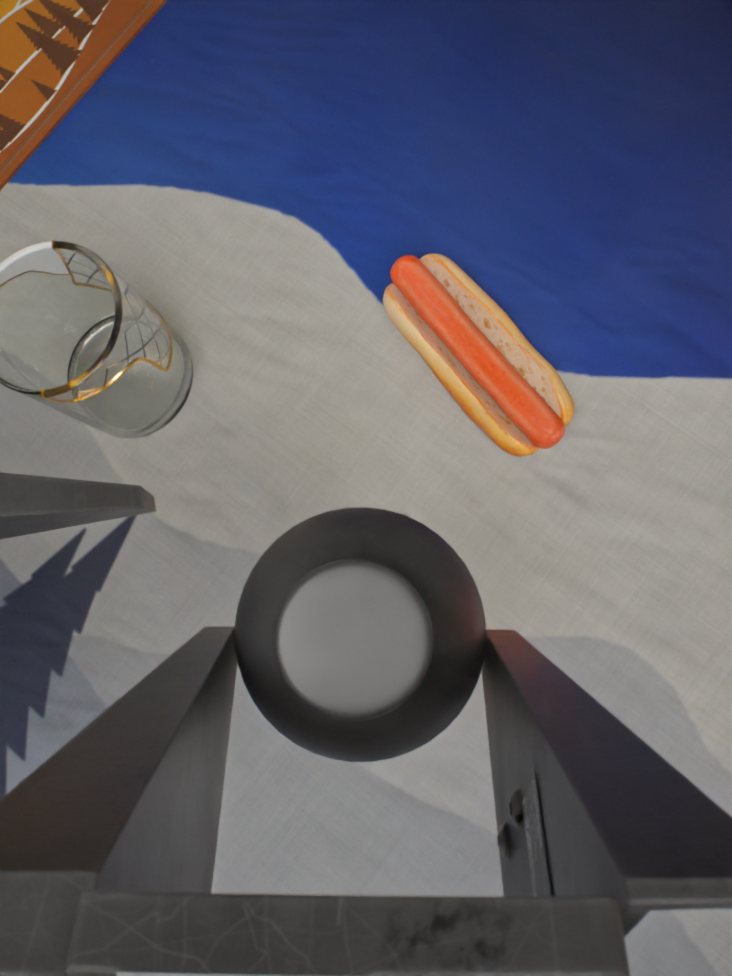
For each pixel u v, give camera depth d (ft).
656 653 1.397
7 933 0.262
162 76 1.700
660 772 0.357
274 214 1.617
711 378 1.452
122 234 1.658
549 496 1.461
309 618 0.435
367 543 0.523
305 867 1.425
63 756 0.367
